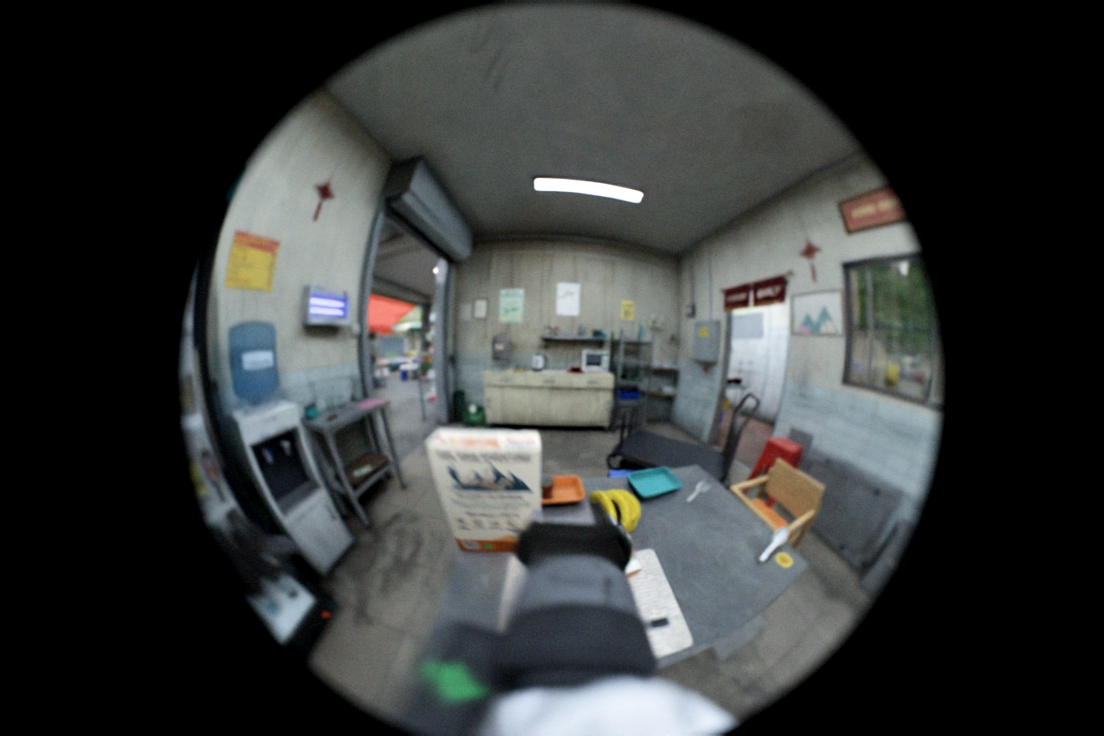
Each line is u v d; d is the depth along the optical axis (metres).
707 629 0.126
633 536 0.402
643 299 2.851
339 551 0.427
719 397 2.090
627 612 0.056
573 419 2.678
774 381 2.585
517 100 0.491
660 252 2.686
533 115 0.640
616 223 2.154
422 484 1.333
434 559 0.721
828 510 0.436
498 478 0.308
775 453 0.979
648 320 2.909
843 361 0.539
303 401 0.574
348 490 0.663
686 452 1.564
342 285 0.790
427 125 0.509
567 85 0.385
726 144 0.528
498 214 1.990
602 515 0.487
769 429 2.447
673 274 2.788
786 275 0.951
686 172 1.005
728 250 1.634
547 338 2.884
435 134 0.623
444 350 2.508
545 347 2.913
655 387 3.133
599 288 2.789
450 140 0.734
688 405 2.710
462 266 2.588
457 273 2.604
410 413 2.887
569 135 0.846
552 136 0.859
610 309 2.858
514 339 2.863
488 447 0.298
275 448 0.286
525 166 1.206
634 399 2.794
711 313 2.157
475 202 1.675
